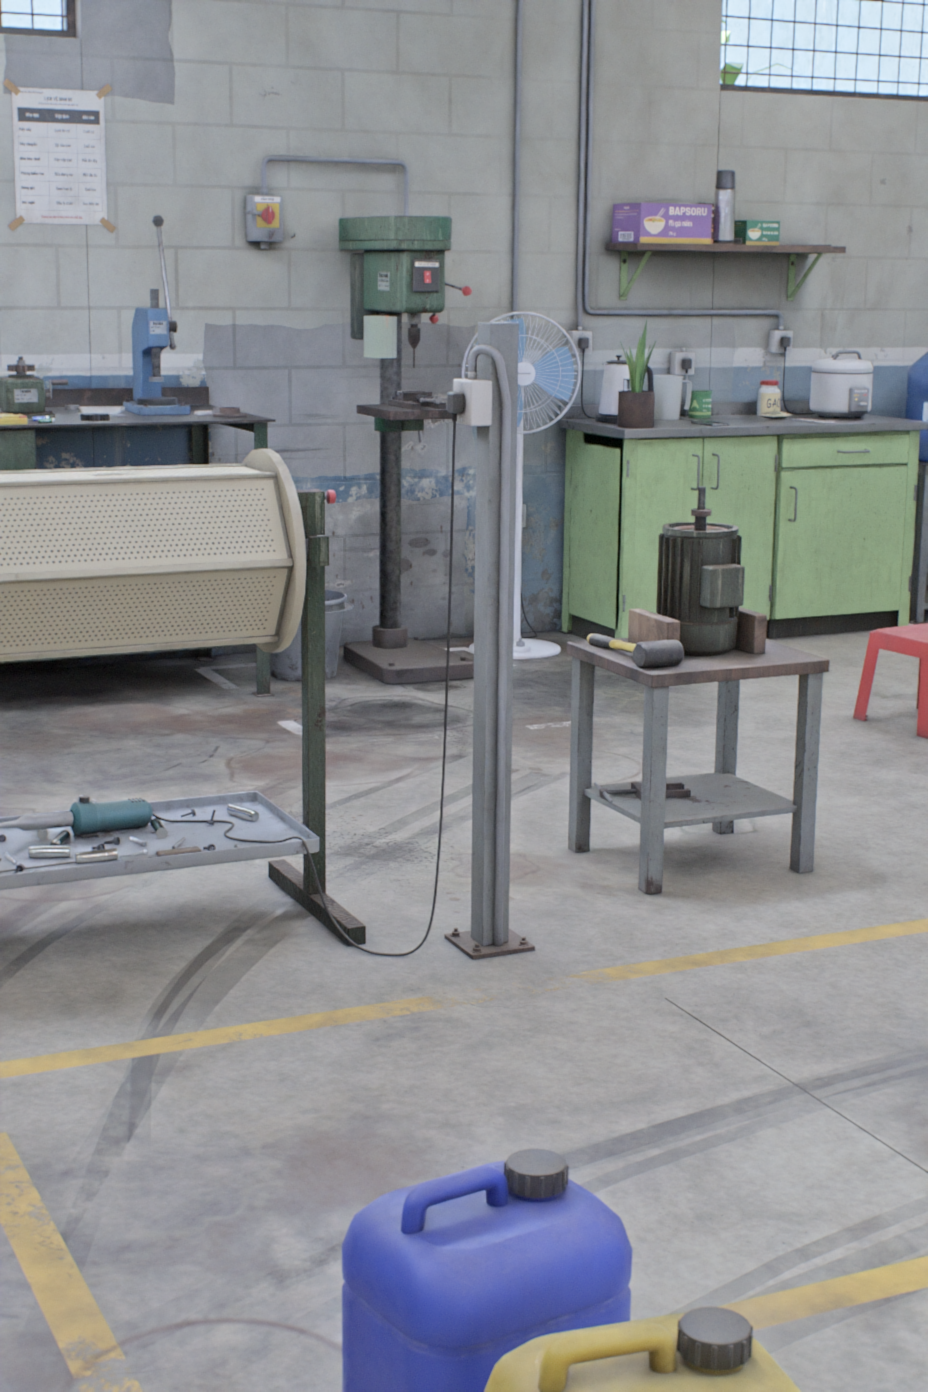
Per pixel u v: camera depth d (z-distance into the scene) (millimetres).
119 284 6529
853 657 7037
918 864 4598
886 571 7477
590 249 7228
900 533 7470
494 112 6964
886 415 7926
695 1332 1851
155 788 5177
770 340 7609
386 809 5005
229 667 6728
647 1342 1831
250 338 6754
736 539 4394
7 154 6297
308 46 6637
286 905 4249
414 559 7177
